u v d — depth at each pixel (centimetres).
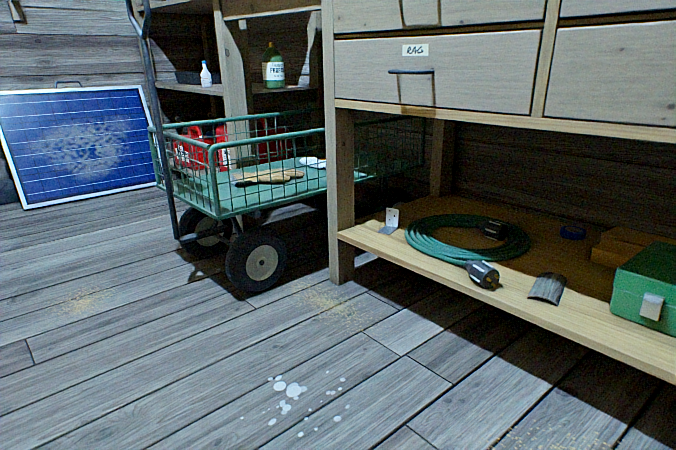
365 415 90.6
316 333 117.0
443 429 87.2
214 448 84.1
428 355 107.8
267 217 199.5
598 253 110.3
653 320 84.9
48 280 148.0
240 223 181.2
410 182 182.8
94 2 240.3
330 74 118.5
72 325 123.5
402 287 138.6
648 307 83.8
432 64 93.8
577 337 85.0
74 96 228.8
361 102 112.4
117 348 113.2
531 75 79.1
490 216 143.4
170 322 123.3
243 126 169.2
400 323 120.6
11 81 226.7
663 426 87.8
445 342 112.4
